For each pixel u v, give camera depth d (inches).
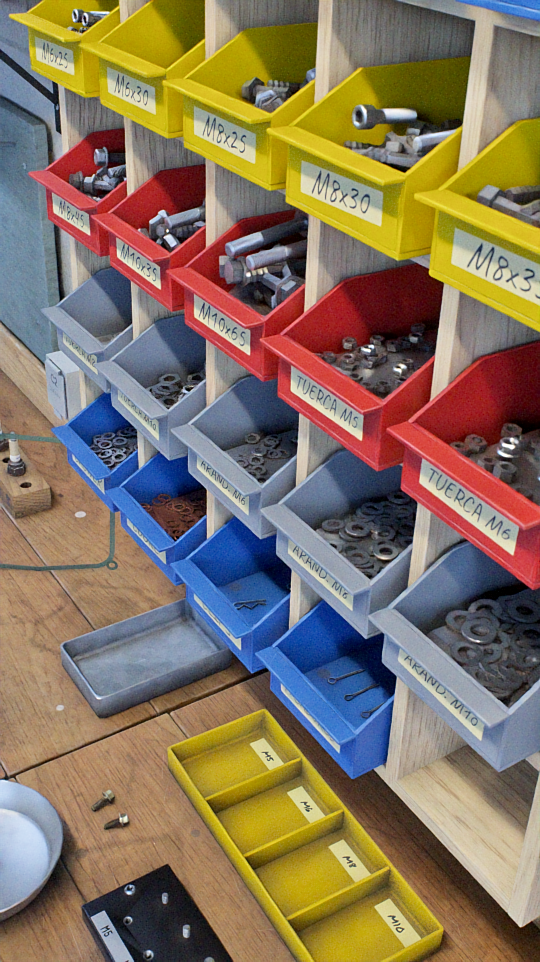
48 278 57.24
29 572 52.06
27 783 40.12
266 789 39.94
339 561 26.14
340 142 23.88
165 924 34.53
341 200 22.15
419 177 20.45
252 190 29.27
